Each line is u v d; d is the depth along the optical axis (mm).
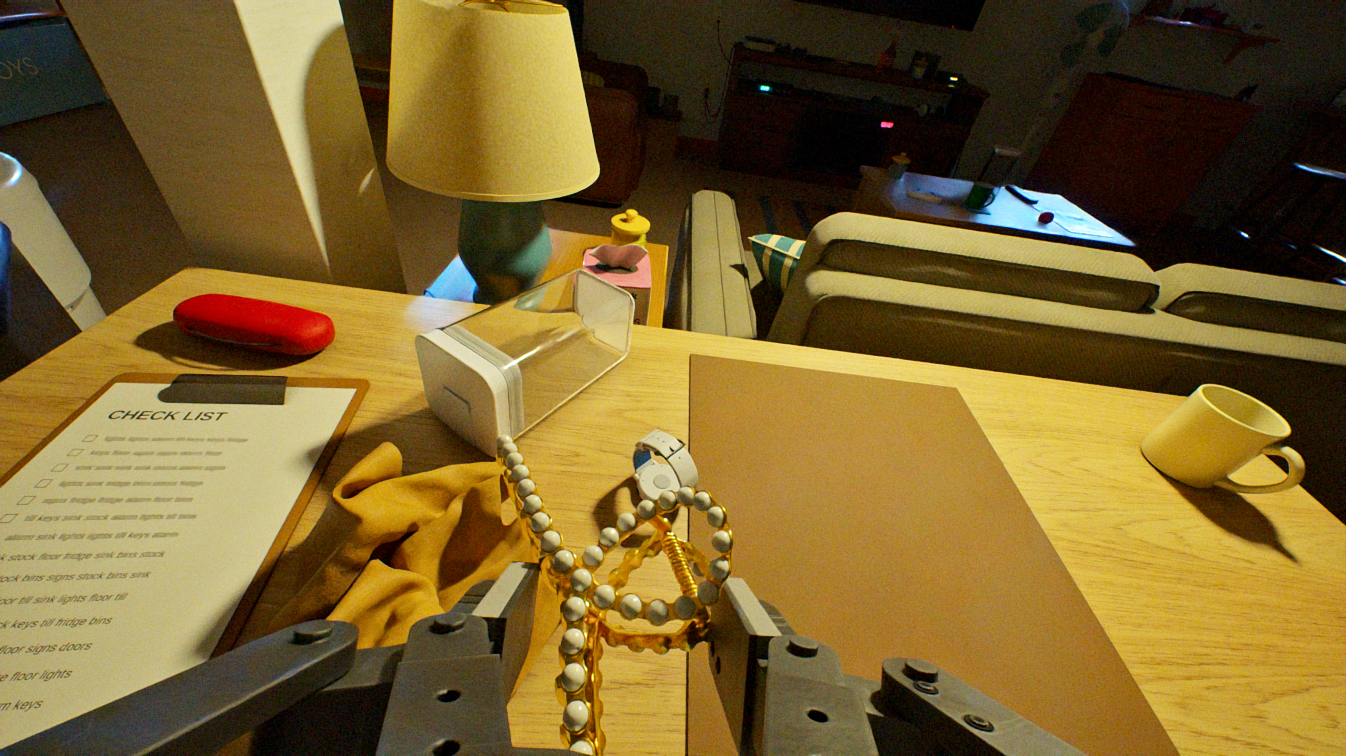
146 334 532
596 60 2868
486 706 54
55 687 296
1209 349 760
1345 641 444
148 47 515
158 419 448
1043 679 380
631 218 1036
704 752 316
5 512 368
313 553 367
